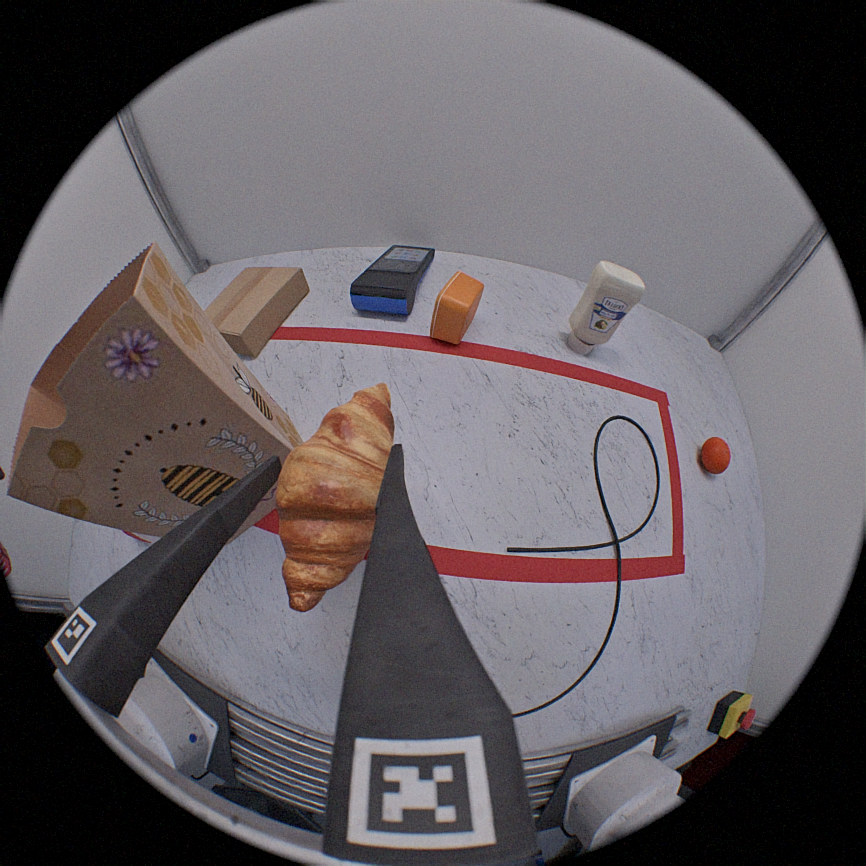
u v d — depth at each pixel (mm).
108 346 53
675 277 339
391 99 182
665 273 344
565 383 337
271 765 108
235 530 84
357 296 337
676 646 188
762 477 274
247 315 308
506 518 269
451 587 241
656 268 345
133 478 100
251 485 101
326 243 453
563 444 302
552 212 329
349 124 220
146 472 107
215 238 403
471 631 222
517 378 336
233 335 298
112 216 156
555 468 290
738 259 216
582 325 311
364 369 336
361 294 344
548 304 401
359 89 161
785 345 202
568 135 193
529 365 345
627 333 391
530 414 316
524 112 179
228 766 86
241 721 132
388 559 55
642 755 88
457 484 282
